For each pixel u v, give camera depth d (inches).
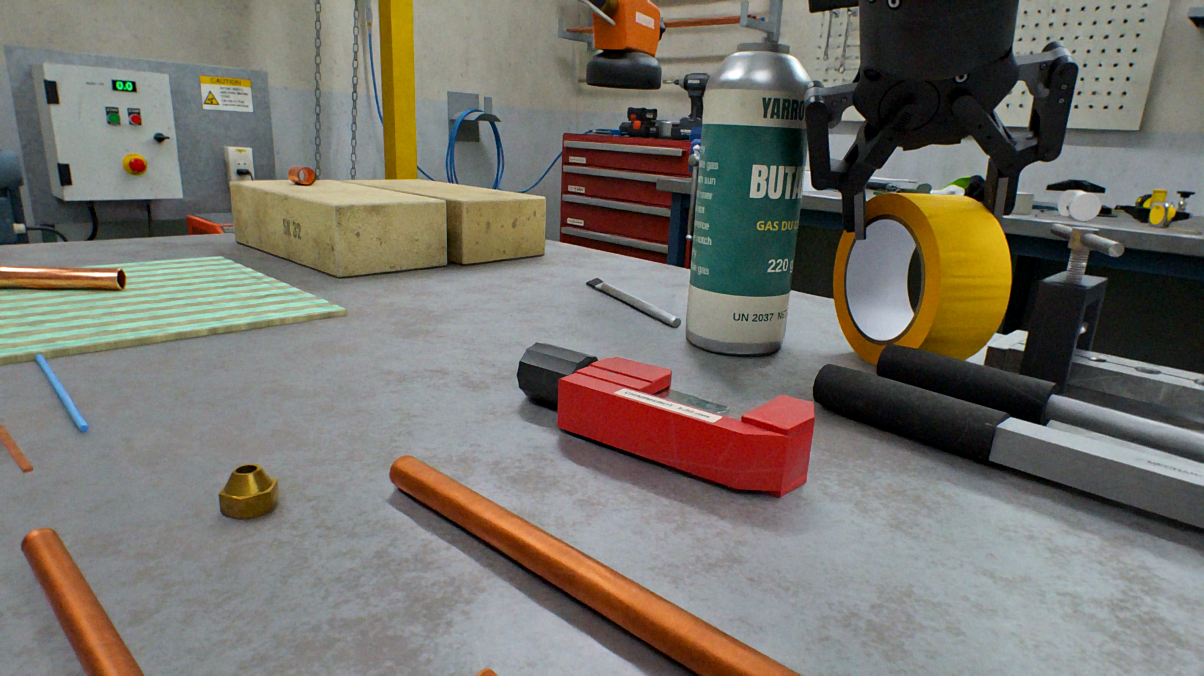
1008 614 8.91
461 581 8.93
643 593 8.09
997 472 12.86
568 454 12.60
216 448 12.04
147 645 7.56
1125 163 83.54
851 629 8.46
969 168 95.02
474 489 11.20
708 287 18.60
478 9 121.51
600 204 114.49
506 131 131.23
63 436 12.14
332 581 8.78
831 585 9.29
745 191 17.57
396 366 16.56
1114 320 86.84
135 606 8.13
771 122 17.09
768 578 9.36
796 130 17.40
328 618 8.13
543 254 31.86
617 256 32.90
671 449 12.03
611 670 7.60
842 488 11.93
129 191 79.38
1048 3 84.98
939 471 12.77
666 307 23.74
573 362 14.08
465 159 126.34
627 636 8.13
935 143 16.32
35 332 16.89
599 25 24.32
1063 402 14.63
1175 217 64.53
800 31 107.79
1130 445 14.43
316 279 24.80
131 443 12.04
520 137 133.79
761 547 10.06
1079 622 8.83
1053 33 85.13
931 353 16.59
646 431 12.26
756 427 11.45
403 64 93.27
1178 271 59.82
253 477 10.05
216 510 10.18
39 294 20.17
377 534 9.83
